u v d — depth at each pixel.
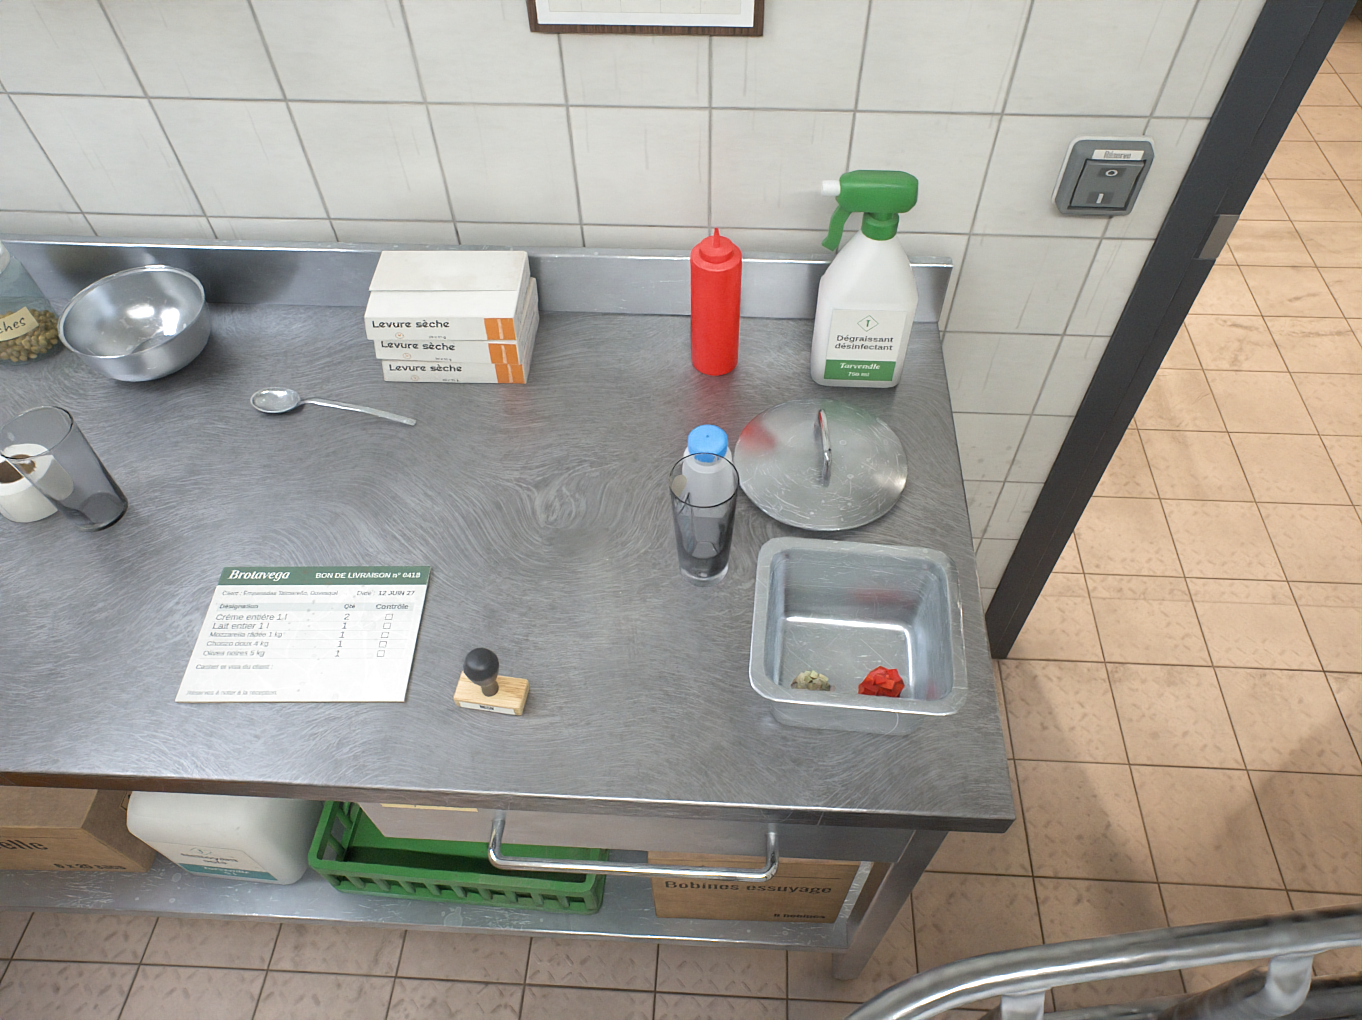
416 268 1.084
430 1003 1.519
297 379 1.128
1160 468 2.190
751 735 0.846
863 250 0.965
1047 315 1.196
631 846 0.943
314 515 1.002
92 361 1.066
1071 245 1.111
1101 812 1.698
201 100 1.023
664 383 1.118
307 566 0.957
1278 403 2.313
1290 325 2.486
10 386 1.126
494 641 0.907
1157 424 2.275
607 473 1.034
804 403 1.078
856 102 0.987
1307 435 2.248
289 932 1.587
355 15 0.941
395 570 0.953
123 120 1.047
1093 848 1.659
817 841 0.902
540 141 1.041
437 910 1.384
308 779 0.824
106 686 0.881
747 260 1.118
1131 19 0.905
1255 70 0.931
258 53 0.978
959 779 0.819
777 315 1.182
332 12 0.940
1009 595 1.700
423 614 0.926
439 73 0.984
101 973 1.553
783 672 0.883
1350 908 0.481
